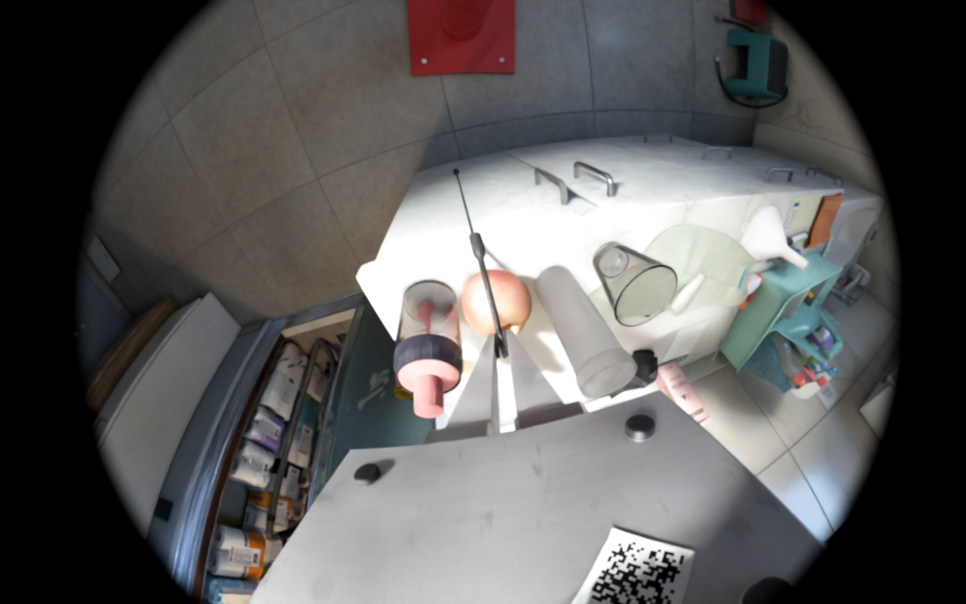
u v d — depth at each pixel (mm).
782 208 296
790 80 532
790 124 661
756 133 891
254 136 687
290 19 451
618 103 845
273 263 1061
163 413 616
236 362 1018
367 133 812
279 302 1210
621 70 749
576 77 770
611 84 790
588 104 846
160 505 405
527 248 292
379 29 569
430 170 829
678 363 572
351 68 640
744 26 508
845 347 420
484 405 86
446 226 383
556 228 281
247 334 1200
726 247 333
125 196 553
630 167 488
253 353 1075
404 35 602
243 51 462
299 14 450
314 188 897
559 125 900
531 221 293
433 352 216
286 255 1053
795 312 413
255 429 919
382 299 306
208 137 611
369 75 673
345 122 764
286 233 986
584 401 586
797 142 668
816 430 331
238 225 892
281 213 923
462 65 701
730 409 475
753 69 572
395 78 701
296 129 728
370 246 1124
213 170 702
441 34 614
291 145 760
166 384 674
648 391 568
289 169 817
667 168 463
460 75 733
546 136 926
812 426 343
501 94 799
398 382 226
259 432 937
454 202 469
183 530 381
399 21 564
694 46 644
